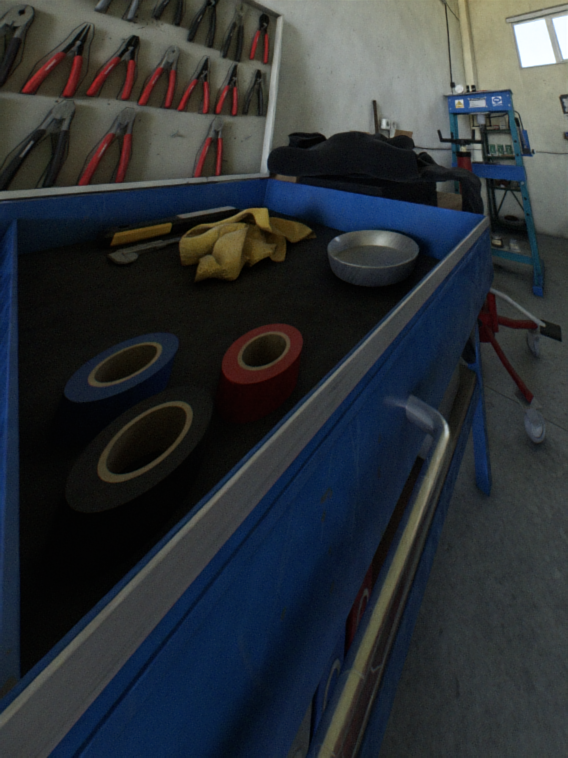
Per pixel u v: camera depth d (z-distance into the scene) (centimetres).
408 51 218.6
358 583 10.4
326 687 29.5
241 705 6.9
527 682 45.2
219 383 17.6
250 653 7.3
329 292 30.8
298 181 72.2
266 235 43.3
